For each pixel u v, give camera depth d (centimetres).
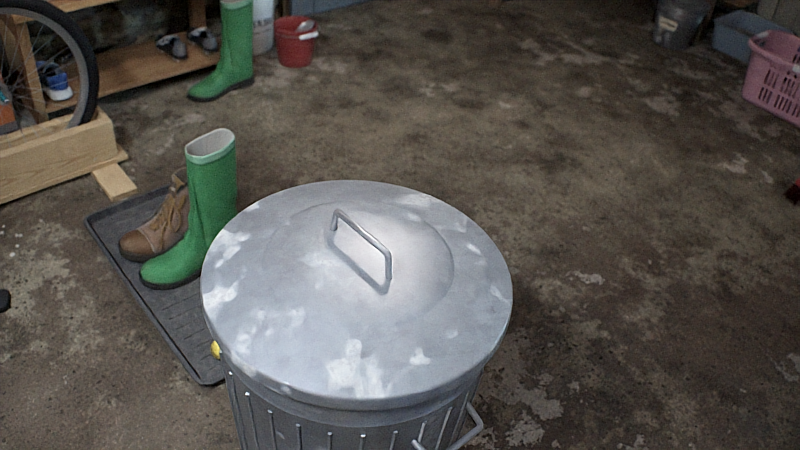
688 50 340.4
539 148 241.1
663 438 144.8
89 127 194.4
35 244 176.1
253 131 232.4
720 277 192.2
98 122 197.1
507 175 224.8
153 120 232.9
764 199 229.8
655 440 144.3
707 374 161.2
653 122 267.7
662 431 146.4
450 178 220.1
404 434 88.8
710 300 183.6
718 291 187.1
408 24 324.9
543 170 229.5
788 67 268.1
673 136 260.0
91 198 194.5
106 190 195.3
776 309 182.9
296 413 84.9
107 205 192.6
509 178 223.4
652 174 234.9
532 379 156.1
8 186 184.7
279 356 81.2
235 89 256.0
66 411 135.7
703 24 343.1
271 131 233.4
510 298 94.1
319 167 218.2
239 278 90.4
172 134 226.5
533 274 186.0
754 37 287.0
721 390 157.3
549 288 182.0
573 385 155.5
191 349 152.9
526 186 220.6
